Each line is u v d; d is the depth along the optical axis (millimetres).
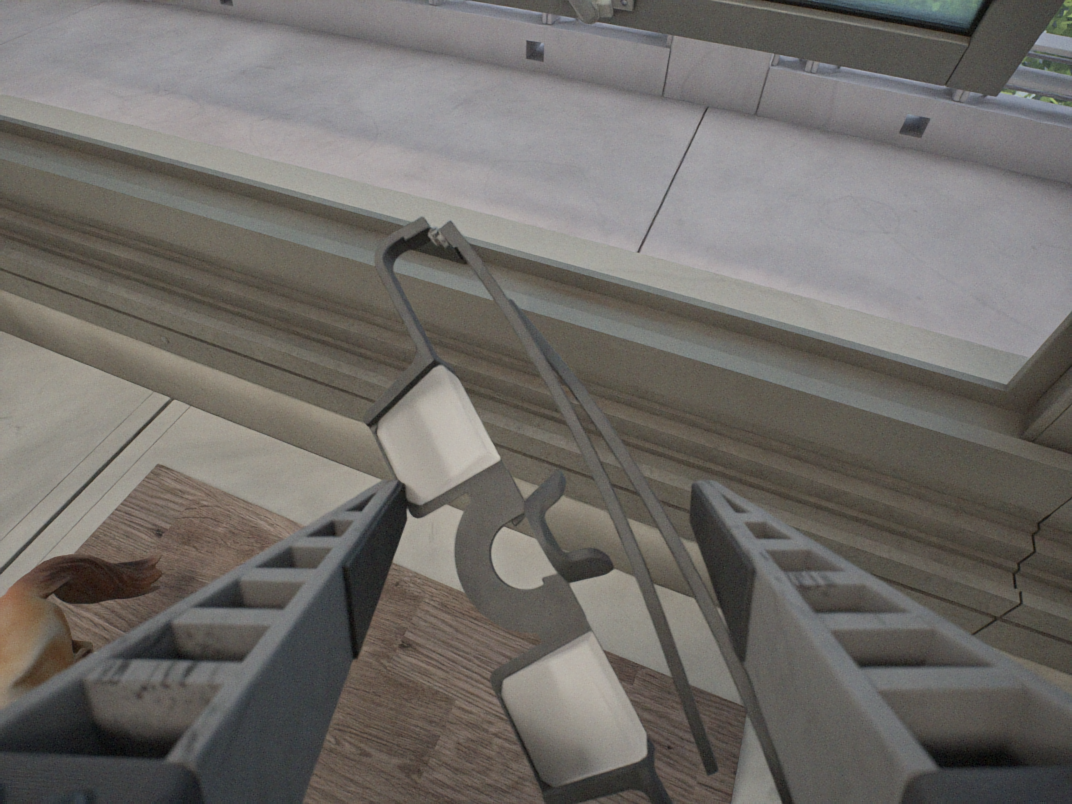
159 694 68
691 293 505
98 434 499
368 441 495
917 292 1100
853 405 328
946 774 53
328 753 354
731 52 1448
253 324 458
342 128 1434
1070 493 313
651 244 1170
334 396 452
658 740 363
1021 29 451
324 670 88
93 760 55
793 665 80
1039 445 314
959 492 342
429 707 372
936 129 1396
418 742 359
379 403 140
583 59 1590
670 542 114
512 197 1262
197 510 454
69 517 450
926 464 337
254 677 68
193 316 457
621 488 397
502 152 1378
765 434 368
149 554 430
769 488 372
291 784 76
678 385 367
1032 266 1161
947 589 343
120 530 441
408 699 374
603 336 362
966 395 341
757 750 363
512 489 135
